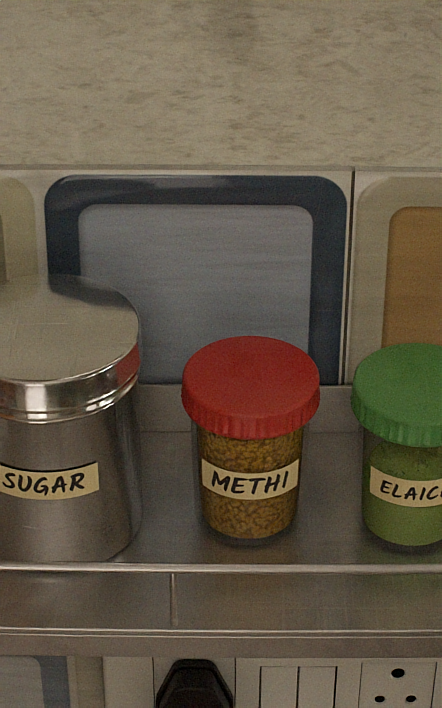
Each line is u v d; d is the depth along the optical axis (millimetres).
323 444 902
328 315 871
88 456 783
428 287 862
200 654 798
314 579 818
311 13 783
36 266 855
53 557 811
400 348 825
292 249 850
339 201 832
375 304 867
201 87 805
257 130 818
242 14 783
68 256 851
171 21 785
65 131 818
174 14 783
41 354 766
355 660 999
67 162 828
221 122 815
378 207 835
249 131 818
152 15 783
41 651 798
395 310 870
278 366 812
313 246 848
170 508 860
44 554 810
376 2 779
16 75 801
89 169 824
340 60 796
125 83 804
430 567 770
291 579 818
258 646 795
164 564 771
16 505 796
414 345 827
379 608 802
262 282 861
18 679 1024
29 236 845
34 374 755
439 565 771
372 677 1009
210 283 861
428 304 868
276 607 802
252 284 862
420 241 847
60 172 825
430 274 858
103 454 788
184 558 830
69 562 771
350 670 1004
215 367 811
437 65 797
